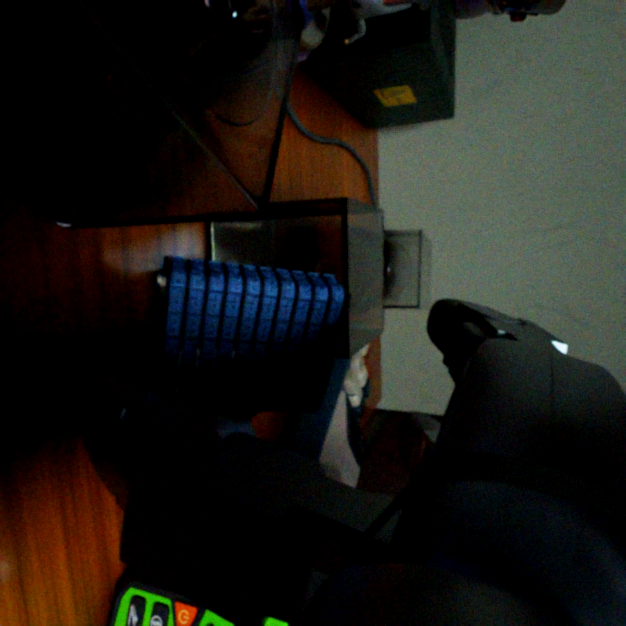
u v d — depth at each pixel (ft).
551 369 0.324
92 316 0.564
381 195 2.023
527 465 0.218
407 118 1.586
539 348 0.367
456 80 1.836
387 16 1.007
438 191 1.932
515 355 0.343
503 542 0.206
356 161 1.623
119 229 0.602
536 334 0.475
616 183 1.698
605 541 0.208
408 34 0.996
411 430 0.671
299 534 0.281
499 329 0.462
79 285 0.545
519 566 0.196
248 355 0.617
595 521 0.215
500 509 0.220
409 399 2.135
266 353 0.639
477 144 1.847
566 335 1.846
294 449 1.054
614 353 1.794
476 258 1.922
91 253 0.561
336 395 1.134
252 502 0.272
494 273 1.906
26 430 0.487
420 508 0.234
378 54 1.057
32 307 0.490
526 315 1.888
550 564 0.197
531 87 1.745
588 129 1.701
